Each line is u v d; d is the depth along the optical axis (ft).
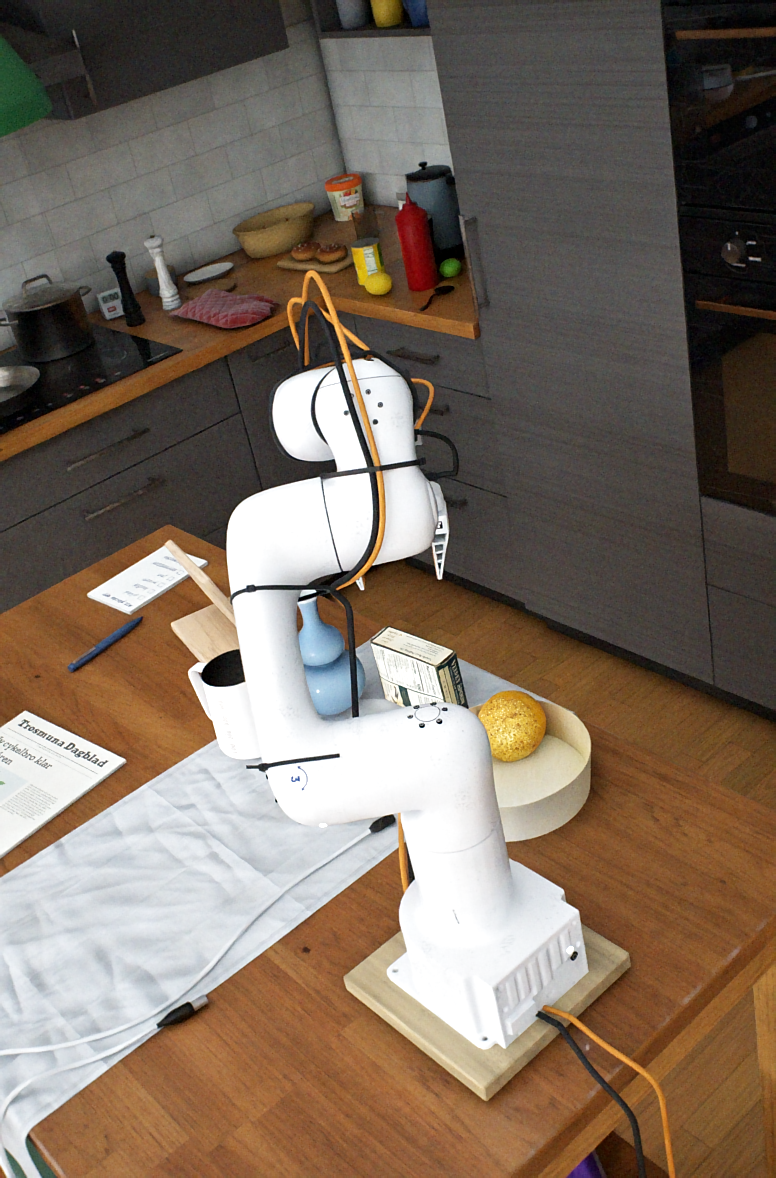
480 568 11.462
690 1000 3.595
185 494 10.881
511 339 9.588
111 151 11.584
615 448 9.300
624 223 8.237
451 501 11.305
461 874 3.394
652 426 8.913
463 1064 3.477
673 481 9.014
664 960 3.716
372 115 12.567
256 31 10.917
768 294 7.662
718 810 4.187
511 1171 3.250
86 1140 3.576
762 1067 4.515
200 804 4.723
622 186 8.106
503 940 3.495
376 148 12.756
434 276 10.613
